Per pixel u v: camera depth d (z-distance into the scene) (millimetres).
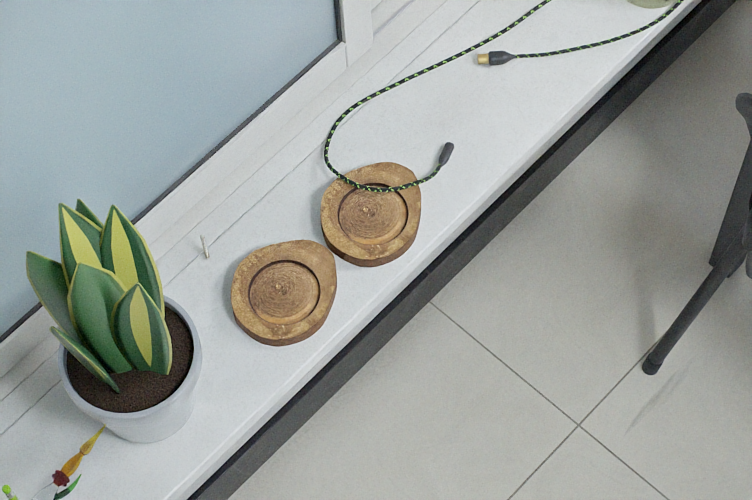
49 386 1759
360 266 1813
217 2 1625
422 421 2457
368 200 1835
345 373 2454
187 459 1717
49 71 1478
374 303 1808
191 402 1695
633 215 2607
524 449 2433
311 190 1861
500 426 2451
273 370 1761
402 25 1960
